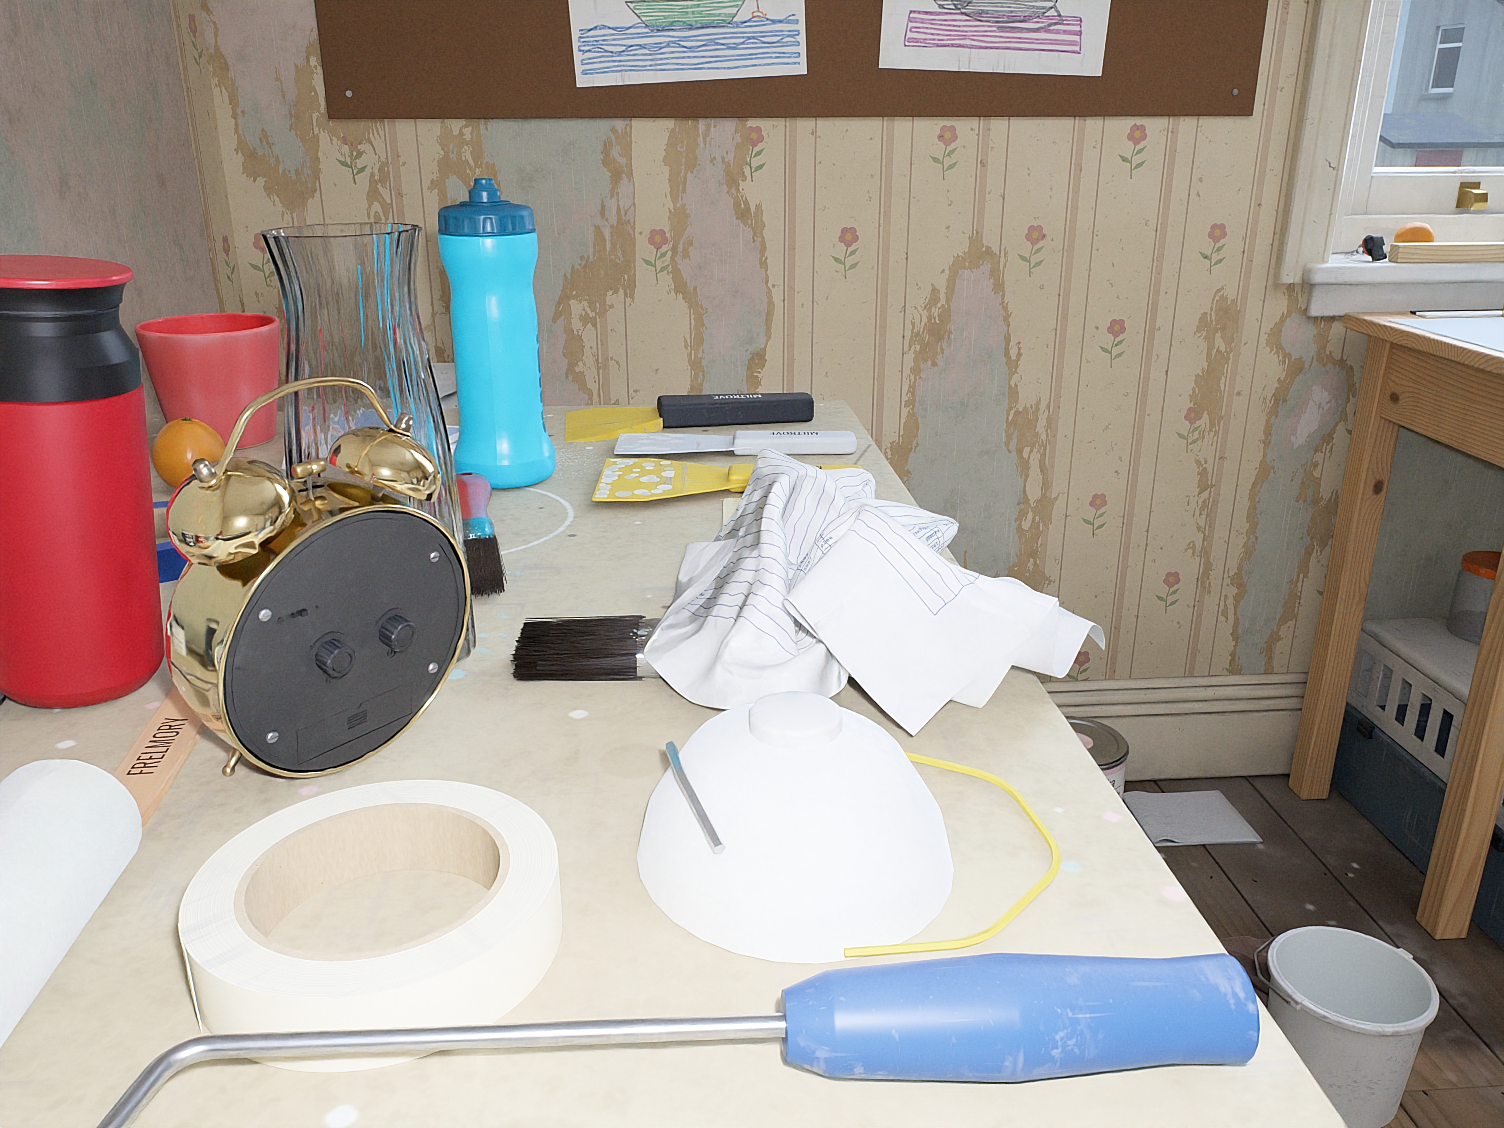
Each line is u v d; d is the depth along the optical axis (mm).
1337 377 1792
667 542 748
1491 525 1899
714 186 1628
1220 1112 320
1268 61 1626
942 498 1812
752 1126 316
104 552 516
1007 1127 316
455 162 1592
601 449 956
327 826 407
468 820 409
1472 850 1562
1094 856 431
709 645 550
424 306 1654
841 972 326
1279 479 1843
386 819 416
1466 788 1537
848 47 1574
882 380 1741
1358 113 1759
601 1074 334
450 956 342
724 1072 334
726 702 511
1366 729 1855
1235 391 1788
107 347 499
